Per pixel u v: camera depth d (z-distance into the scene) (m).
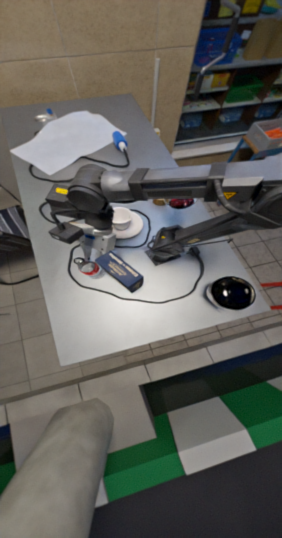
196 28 0.758
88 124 0.767
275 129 1.334
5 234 0.873
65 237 0.294
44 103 0.842
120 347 0.487
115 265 0.351
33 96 0.850
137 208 0.648
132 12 0.676
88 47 0.737
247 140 1.334
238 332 1.508
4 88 0.798
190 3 0.688
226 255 0.593
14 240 1.093
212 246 0.603
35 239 0.593
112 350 0.484
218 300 0.450
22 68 0.751
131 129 0.796
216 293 0.451
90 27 0.687
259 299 0.545
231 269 0.576
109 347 0.486
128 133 0.786
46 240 0.593
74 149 0.741
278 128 1.336
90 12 0.653
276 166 0.191
